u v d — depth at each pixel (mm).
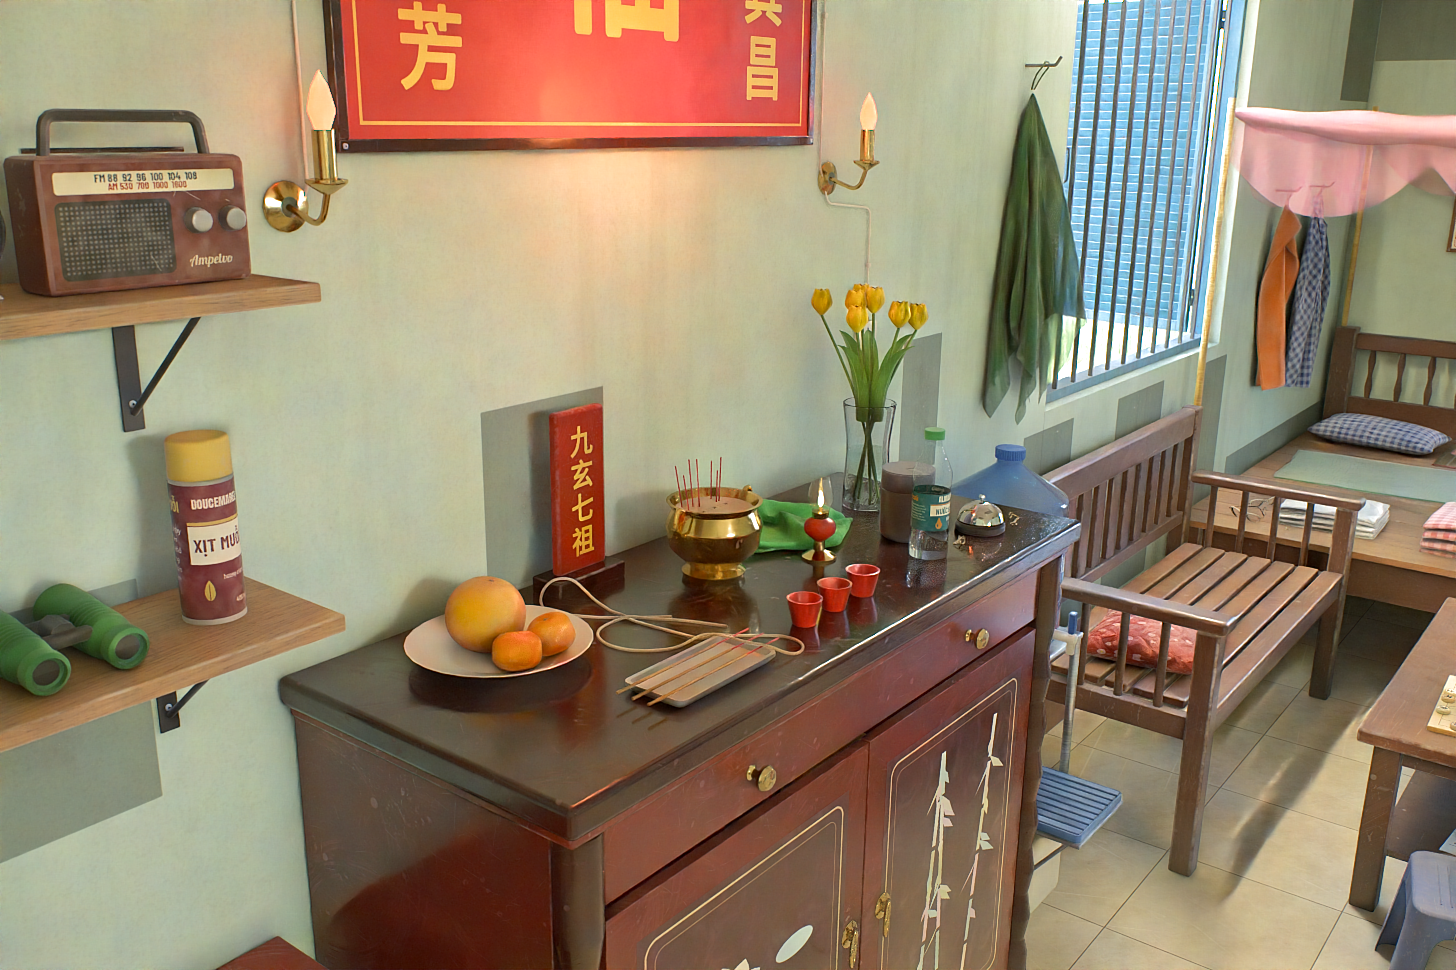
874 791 1889
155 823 1507
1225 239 4305
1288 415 5301
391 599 1727
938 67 2602
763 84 2143
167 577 1463
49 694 1194
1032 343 2961
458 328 1735
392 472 1690
